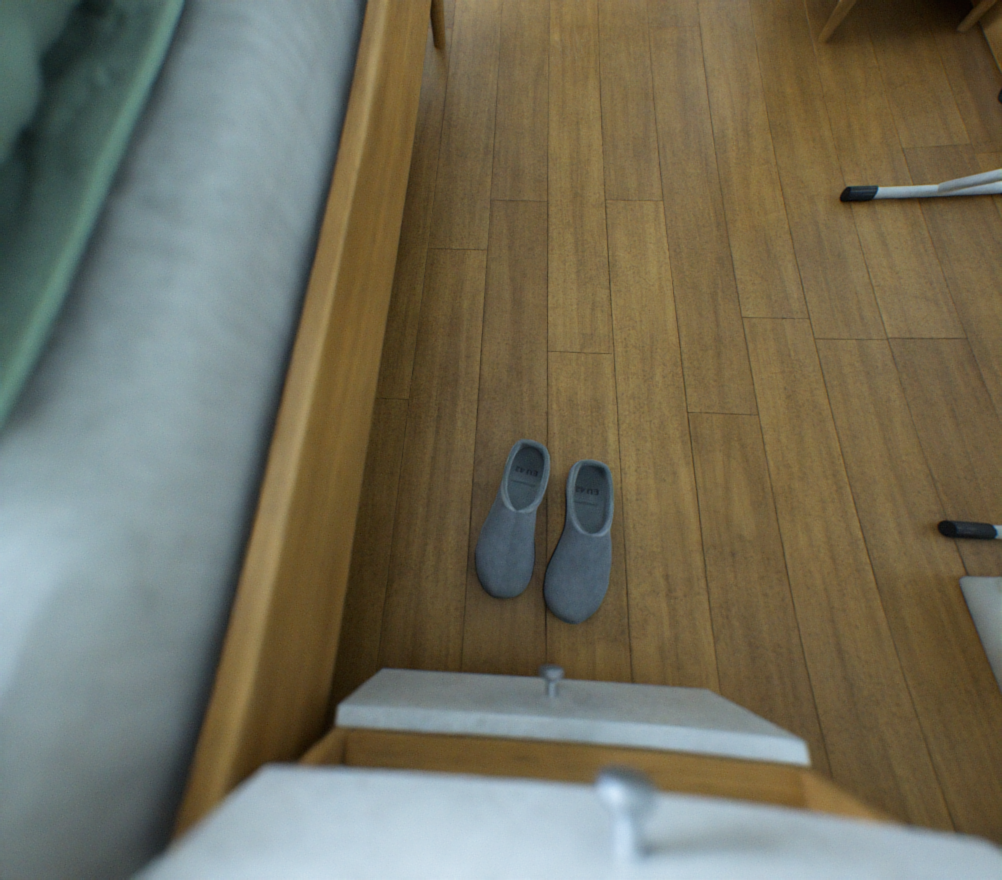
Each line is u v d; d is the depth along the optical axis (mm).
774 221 962
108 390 303
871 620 690
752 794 374
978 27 1134
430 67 1158
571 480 716
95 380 302
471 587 716
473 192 1010
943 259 915
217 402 349
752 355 851
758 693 658
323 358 422
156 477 301
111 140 339
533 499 746
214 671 353
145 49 372
